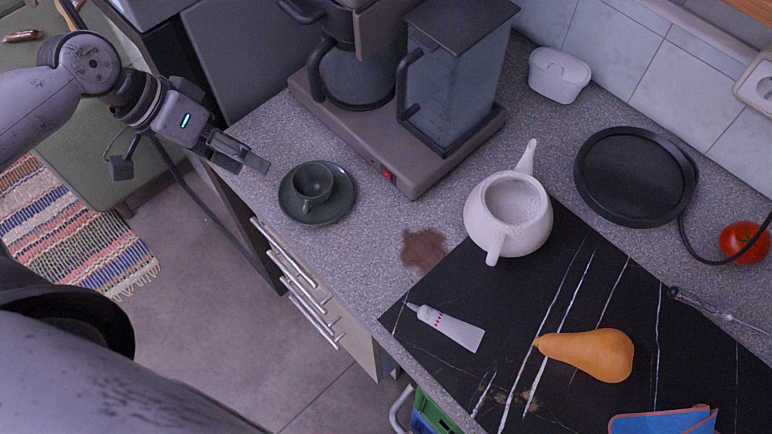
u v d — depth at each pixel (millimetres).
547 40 987
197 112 630
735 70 757
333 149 910
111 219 1880
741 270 792
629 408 702
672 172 856
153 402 112
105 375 115
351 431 1541
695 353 733
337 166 871
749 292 775
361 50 698
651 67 858
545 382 720
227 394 1597
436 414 1152
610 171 859
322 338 1671
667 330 749
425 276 795
